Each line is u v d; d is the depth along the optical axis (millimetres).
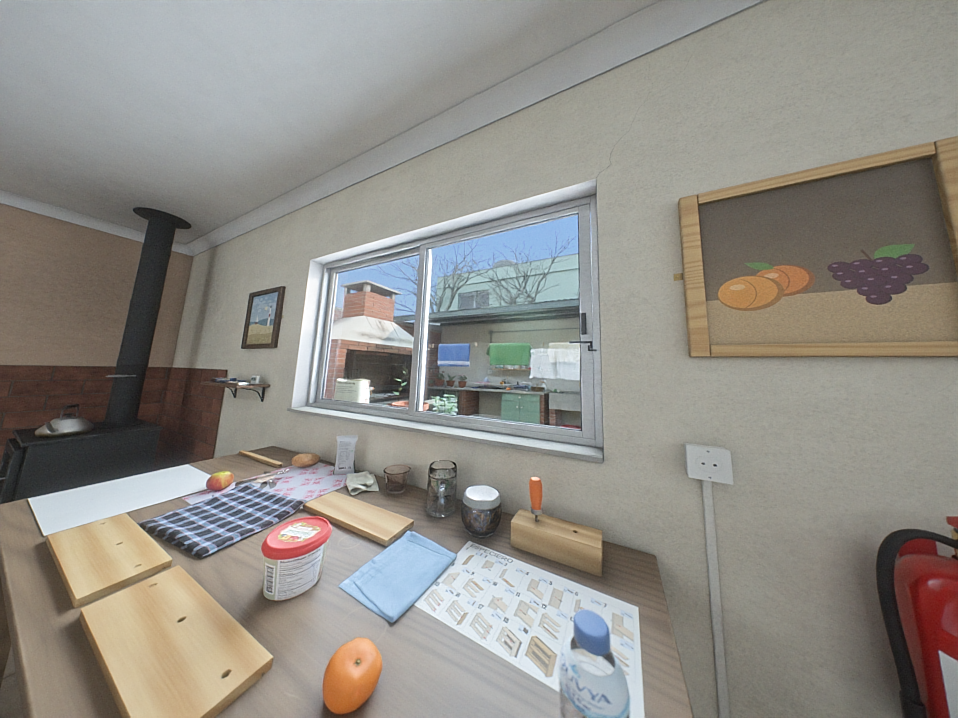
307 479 957
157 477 944
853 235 531
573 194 866
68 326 1780
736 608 541
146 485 881
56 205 1706
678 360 642
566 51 818
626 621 440
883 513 475
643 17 735
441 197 1071
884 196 519
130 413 1647
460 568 549
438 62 860
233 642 380
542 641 404
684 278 646
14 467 1253
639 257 711
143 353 1700
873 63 558
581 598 483
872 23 567
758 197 607
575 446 761
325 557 572
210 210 1722
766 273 583
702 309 616
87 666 358
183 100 1003
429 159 1132
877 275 509
